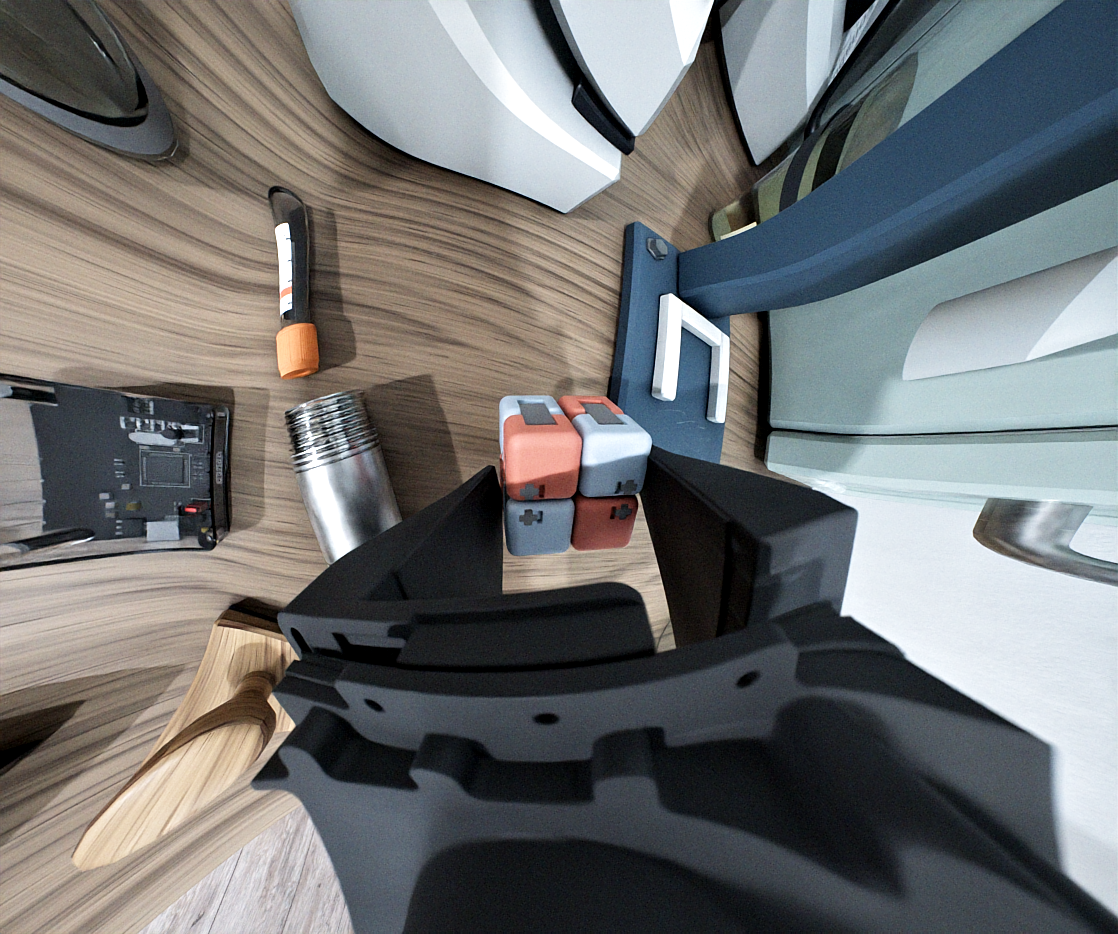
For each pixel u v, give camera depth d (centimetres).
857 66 24.8
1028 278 8.1
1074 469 13.6
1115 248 7.7
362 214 11.1
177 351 8.9
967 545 30.0
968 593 29.9
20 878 9.9
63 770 9.6
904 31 24.2
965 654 30.0
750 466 27.3
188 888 11.7
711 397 20.2
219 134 8.9
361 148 10.5
